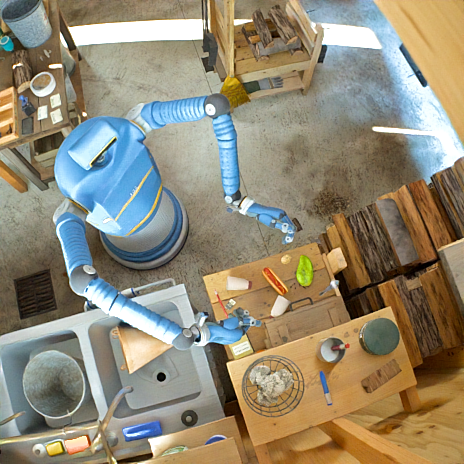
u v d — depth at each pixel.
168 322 1.380
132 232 2.134
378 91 3.091
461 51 0.289
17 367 1.706
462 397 1.057
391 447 0.705
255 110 3.003
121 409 1.692
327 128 2.969
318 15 3.336
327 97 3.056
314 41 2.456
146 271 2.624
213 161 2.868
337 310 1.595
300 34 2.621
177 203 2.571
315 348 1.177
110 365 1.782
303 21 2.490
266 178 2.835
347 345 1.073
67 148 1.675
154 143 2.905
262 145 2.913
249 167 2.858
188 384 1.857
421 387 1.409
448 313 1.414
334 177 2.849
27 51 2.305
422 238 1.666
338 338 1.114
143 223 2.156
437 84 0.340
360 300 1.703
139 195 1.991
